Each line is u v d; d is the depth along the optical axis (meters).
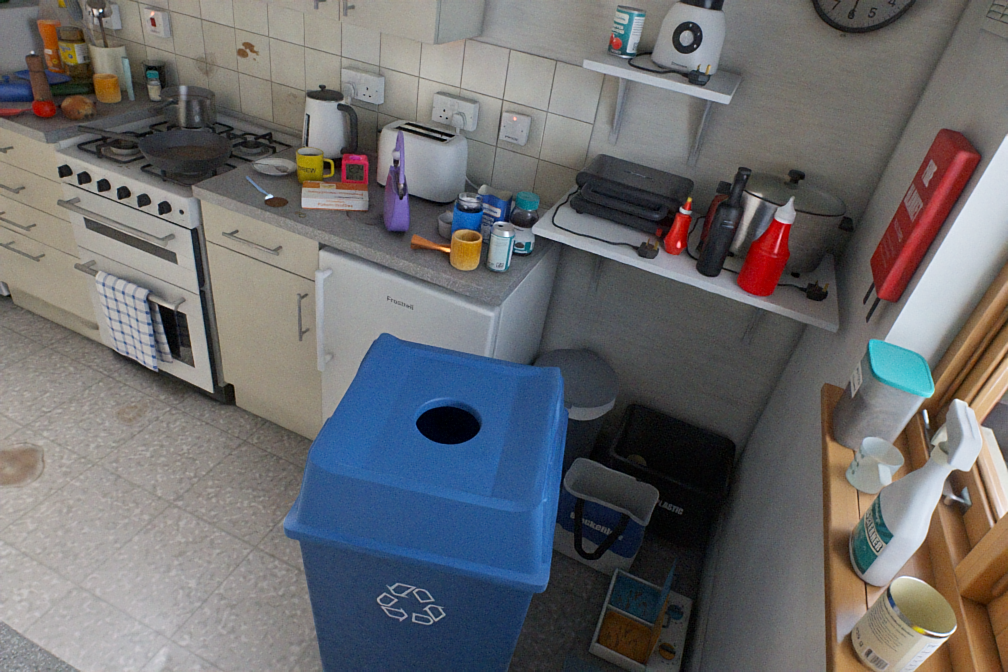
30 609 1.652
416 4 1.613
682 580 2.053
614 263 2.085
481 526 1.132
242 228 1.857
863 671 0.770
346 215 1.809
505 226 1.636
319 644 1.457
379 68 2.065
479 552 1.158
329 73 2.144
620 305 2.152
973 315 1.082
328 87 2.172
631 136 1.864
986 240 1.033
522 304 1.868
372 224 1.787
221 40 2.247
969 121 1.139
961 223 1.035
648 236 1.698
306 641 1.702
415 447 1.231
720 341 2.073
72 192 2.035
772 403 2.016
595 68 1.512
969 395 1.069
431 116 2.076
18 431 2.120
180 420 2.278
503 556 1.154
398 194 1.677
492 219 1.746
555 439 1.315
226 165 2.067
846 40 1.548
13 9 2.332
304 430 2.290
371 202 1.906
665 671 1.730
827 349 1.571
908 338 1.157
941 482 0.807
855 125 1.629
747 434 2.204
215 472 2.114
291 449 2.250
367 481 1.125
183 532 1.911
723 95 1.433
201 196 1.823
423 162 1.892
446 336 1.719
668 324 2.116
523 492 1.143
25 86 2.123
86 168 1.960
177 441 2.196
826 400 1.237
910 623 0.713
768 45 1.618
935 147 1.147
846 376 1.331
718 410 2.202
